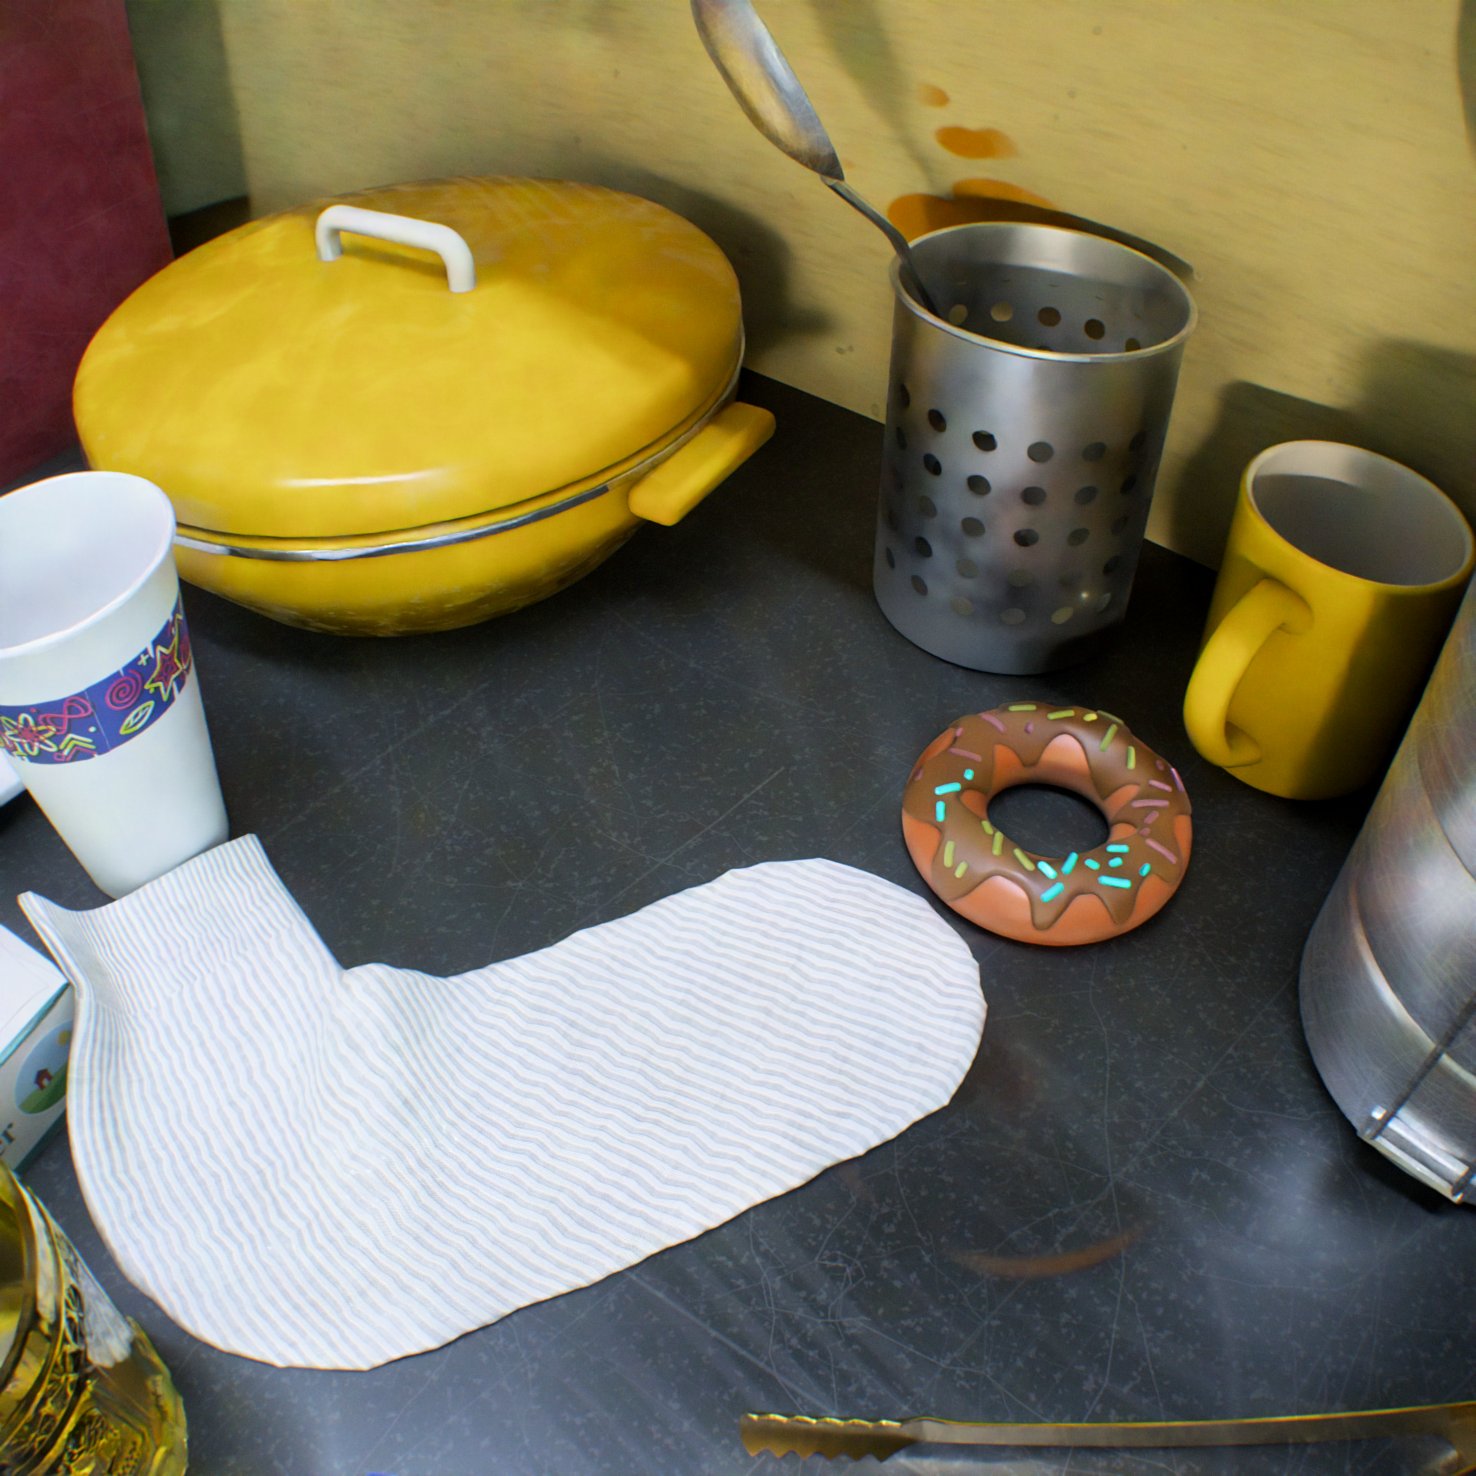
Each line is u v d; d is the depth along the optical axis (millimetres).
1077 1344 303
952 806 394
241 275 477
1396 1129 316
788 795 430
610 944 381
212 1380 286
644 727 450
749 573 508
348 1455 276
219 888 386
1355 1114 334
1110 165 443
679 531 526
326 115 698
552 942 387
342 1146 317
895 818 424
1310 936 375
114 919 371
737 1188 328
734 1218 327
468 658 472
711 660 474
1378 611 366
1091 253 446
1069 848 416
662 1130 339
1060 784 426
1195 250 442
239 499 392
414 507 398
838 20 472
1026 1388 295
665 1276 315
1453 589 366
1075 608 452
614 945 381
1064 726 419
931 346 399
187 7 718
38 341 673
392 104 658
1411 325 405
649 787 431
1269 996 377
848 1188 334
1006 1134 346
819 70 492
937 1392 295
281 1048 351
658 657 474
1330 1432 273
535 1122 340
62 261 661
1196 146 417
